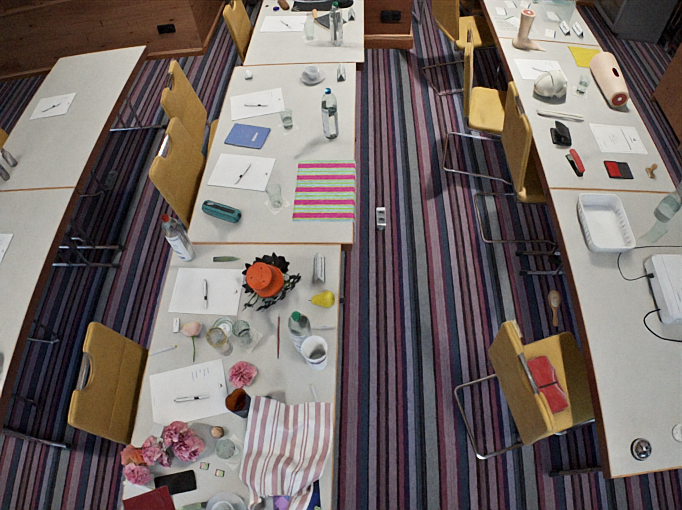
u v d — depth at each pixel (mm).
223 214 1921
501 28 2736
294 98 2392
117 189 3080
